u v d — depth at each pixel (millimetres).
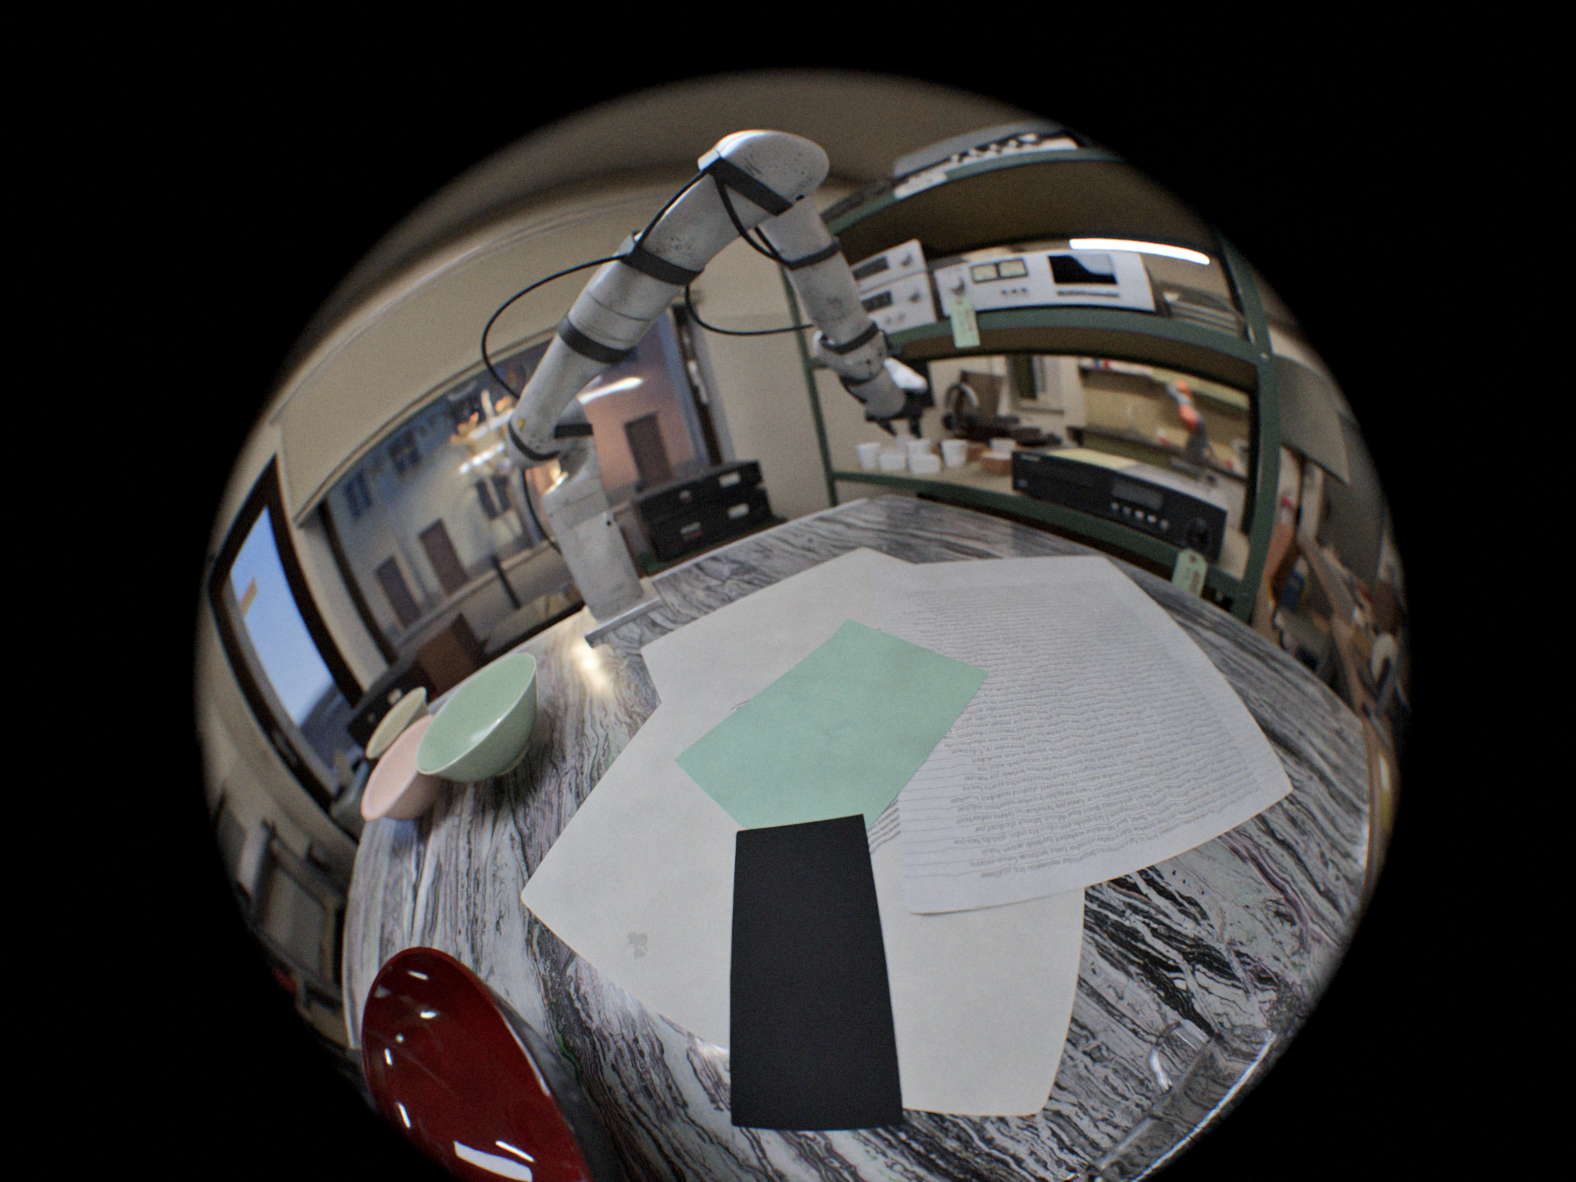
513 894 194
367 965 100
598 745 309
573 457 400
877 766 238
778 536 656
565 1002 134
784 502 1683
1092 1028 83
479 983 76
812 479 1692
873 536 568
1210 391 1082
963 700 265
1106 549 847
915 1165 54
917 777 225
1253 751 141
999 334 533
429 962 83
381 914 156
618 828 235
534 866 214
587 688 389
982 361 1770
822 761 250
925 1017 118
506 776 297
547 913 183
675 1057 114
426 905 177
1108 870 143
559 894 195
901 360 522
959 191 236
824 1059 110
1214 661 219
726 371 1232
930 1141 64
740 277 988
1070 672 261
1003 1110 67
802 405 1471
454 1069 56
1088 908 133
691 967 155
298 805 605
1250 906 74
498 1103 55
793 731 277
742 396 1326
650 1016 133
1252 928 63
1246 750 145
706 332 1092
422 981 79
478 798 278
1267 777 120
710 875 199
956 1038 106
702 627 436
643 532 1245
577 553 436
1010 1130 56
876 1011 126
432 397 621
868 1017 124
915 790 218
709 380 1293
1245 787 128
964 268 365
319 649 661
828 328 323
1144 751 188
